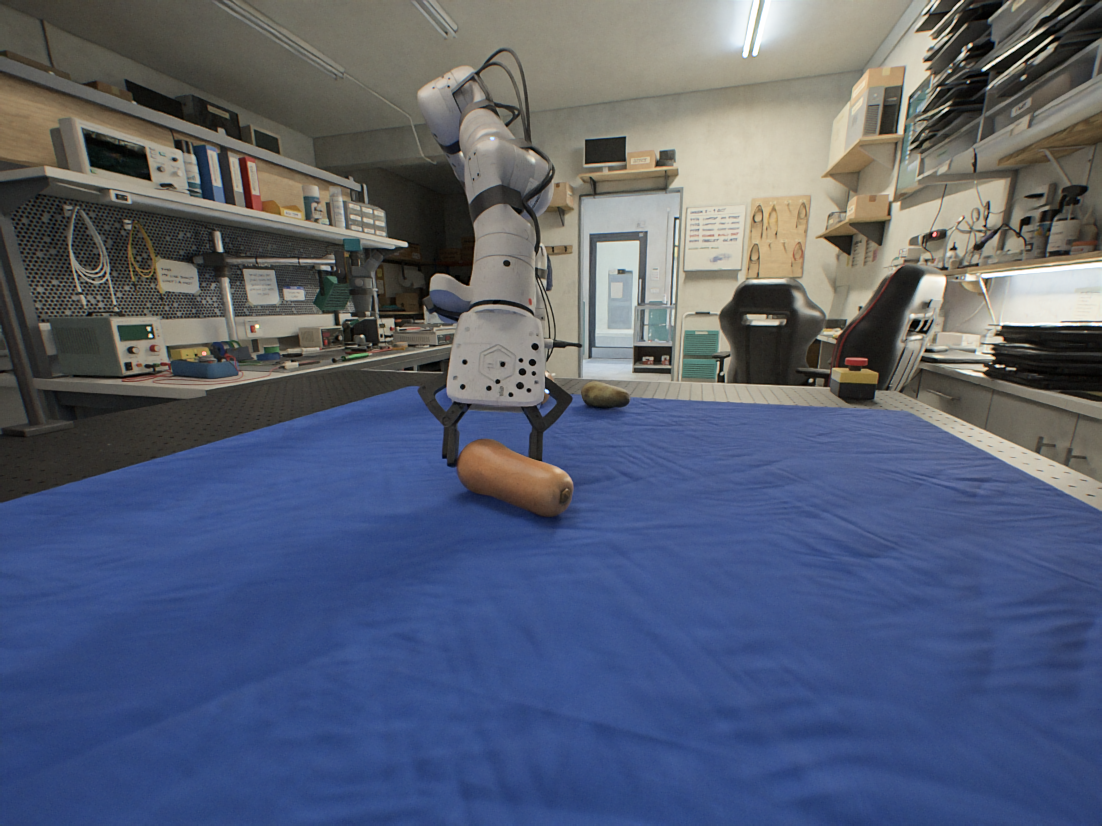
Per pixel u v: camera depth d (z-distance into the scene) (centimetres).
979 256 210.0
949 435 68.5
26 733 21.6
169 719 22.2
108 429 75.5
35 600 31.3
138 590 32.4
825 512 43.7
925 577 33.3
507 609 30.1
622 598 31.1
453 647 26.8
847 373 95.2
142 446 66.2
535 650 26.5
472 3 308.5
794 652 26.2
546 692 23.6
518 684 24.1
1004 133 153.6
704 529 40.5
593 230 780.0
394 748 20.7
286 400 97.8
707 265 468.6
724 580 33.1
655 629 28.1
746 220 451.0
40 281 127.4
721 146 442.7
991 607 29.9
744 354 256.5
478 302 53.5
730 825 17.5
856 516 42.8
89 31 336.8
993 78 162.0
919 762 19.9
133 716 22.4
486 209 50.0
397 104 462.6
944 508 44.3
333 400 97.5
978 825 17.5
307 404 93.7
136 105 145.0
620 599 31.0
